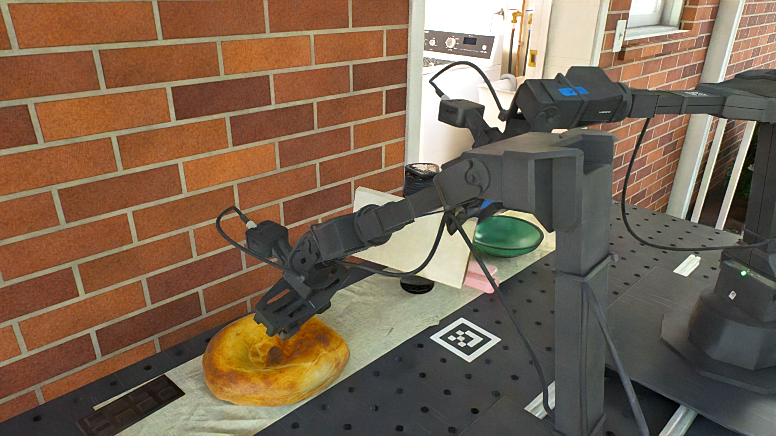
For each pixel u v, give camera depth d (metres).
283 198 1.133
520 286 1.071
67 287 0.878
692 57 2.622
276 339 0.866
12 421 0.731
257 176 1.069
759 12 3.189
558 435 0.418
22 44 0.734
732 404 0.742
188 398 0.774
